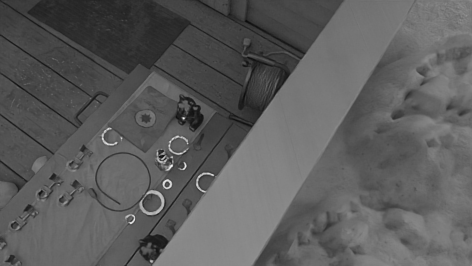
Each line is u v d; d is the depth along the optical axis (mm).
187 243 492
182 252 487
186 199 930
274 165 540
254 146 551
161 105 1033
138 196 930
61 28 1752
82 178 943
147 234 894
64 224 895
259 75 1389
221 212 510
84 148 967
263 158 544
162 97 1041
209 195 519
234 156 544
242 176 532
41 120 1564
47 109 1585
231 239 496
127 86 1057
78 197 923
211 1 1782
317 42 633
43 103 1604
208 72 1689
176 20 1797
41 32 1746
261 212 512
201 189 944
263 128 564
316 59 618
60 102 1601
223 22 1808
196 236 496
